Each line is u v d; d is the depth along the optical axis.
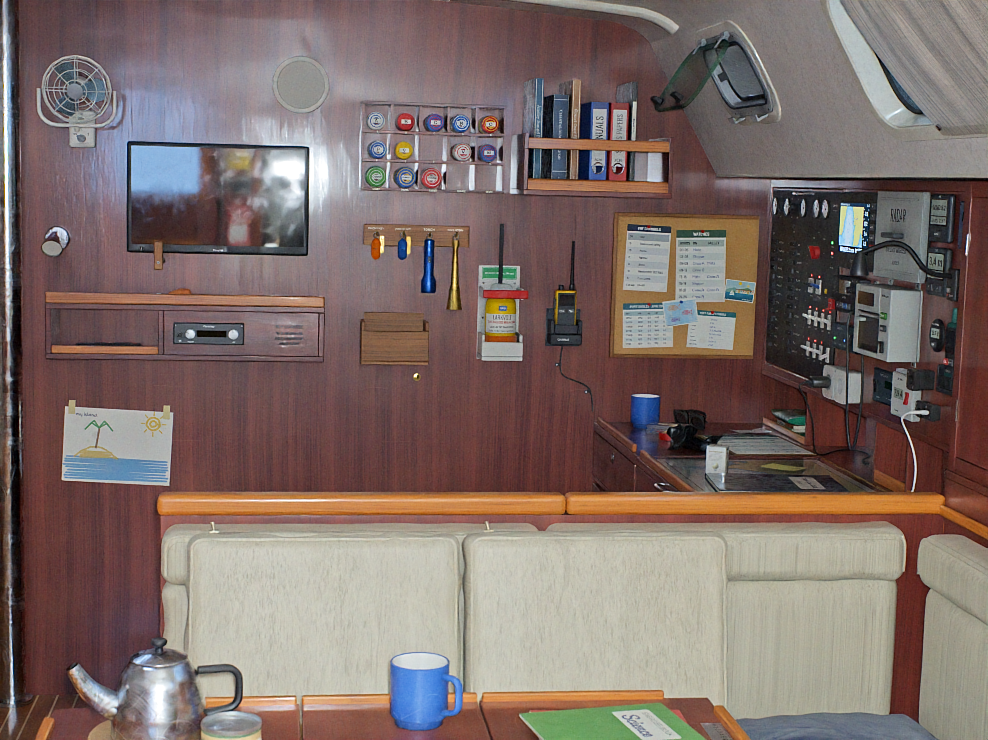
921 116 3.012
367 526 2.893
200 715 2.125
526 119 4.374
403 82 4.391
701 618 2.826
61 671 4.470
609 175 4.294
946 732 2.852
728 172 4.404
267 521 2.924
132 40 4.281
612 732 2.178
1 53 4.153
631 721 2.225
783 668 2.992
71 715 2.232
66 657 4.467
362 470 4.513
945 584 2.835
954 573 2.797
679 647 2.813
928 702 2.942
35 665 4.458
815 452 4.051
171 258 4.367
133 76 4.293
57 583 4.437
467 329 4.502
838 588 2.997
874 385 3.719
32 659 4.455
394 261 4.450
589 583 2.801
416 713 2.194
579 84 4.241
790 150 3.771
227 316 4.239
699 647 2.820
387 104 4.279
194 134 4.333
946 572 2.831
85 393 4.382
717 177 4.543
